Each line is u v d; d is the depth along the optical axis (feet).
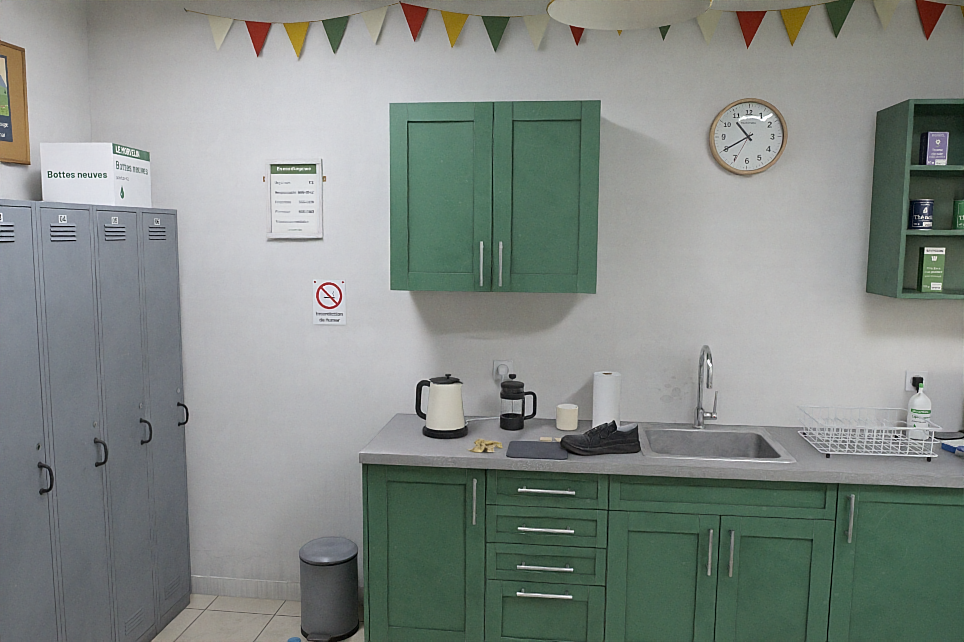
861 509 8.641
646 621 9.087
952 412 10.201
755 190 10.187
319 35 10.645
